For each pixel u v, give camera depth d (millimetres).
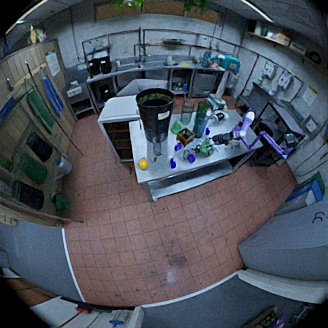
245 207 1484
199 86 2606
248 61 2199
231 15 1285
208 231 1298
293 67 1118
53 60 935
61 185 1350
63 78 1454
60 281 477
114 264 942
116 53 1766
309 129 1244
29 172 574
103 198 1407
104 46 1437
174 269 1002
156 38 1755
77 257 854
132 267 963
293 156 1835
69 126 1874
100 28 1111
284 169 1932
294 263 320
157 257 1080
